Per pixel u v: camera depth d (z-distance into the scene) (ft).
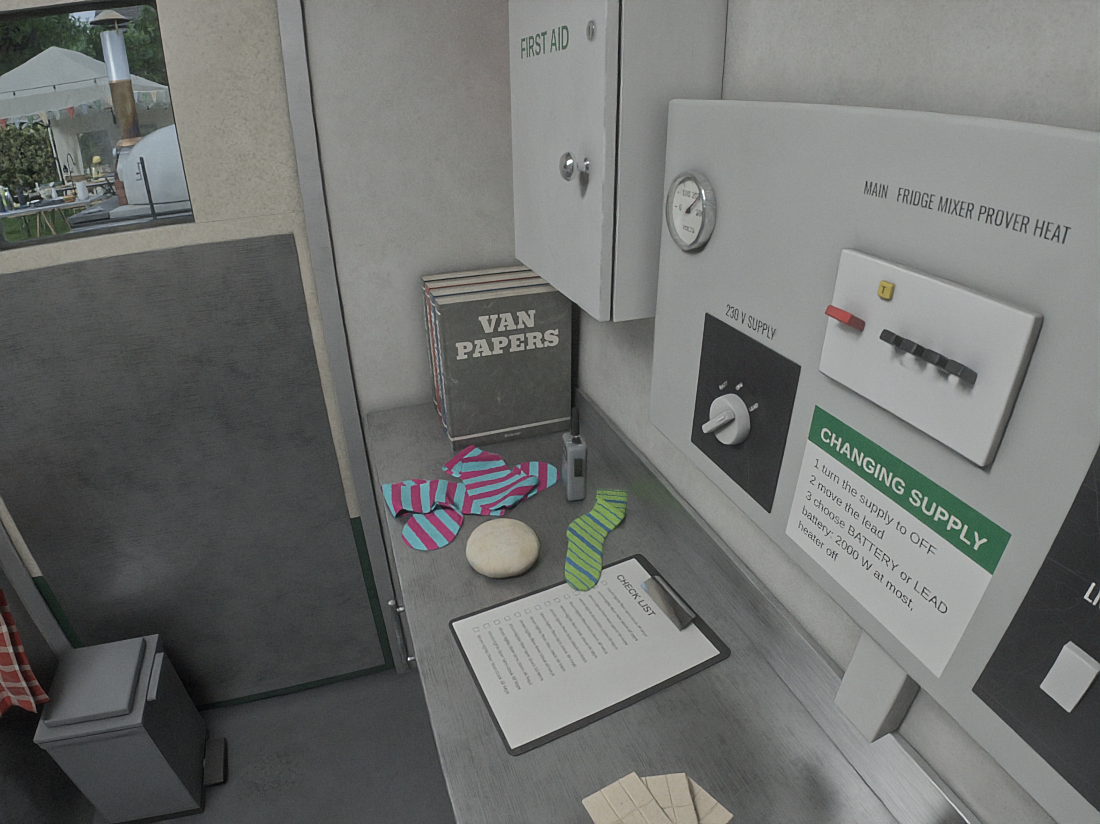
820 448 1.627
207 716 5.186
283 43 3.194
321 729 5.158
